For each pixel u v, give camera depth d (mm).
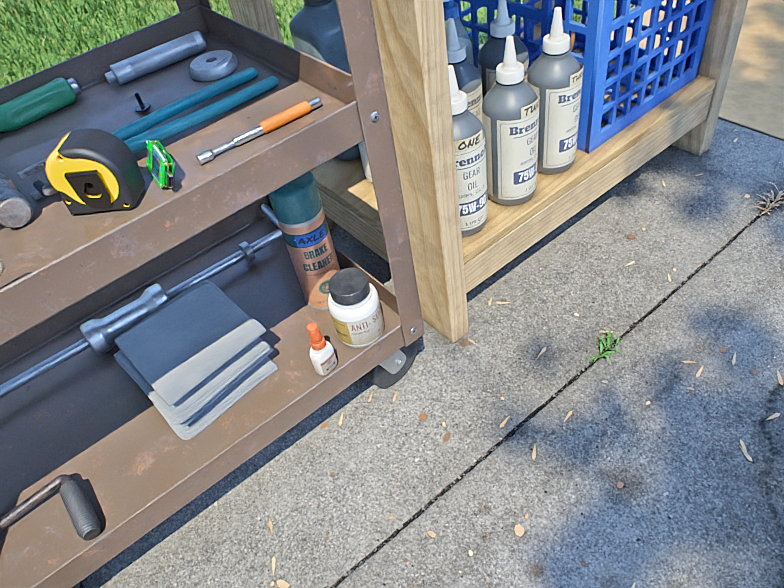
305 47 991
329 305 815
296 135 555
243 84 736
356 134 598
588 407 885
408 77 692
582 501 790
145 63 787
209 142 650
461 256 890
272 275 984
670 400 872
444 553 771
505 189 939
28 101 737
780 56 1461
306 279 870
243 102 695
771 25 1574
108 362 904
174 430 798
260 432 742
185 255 1038
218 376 790
